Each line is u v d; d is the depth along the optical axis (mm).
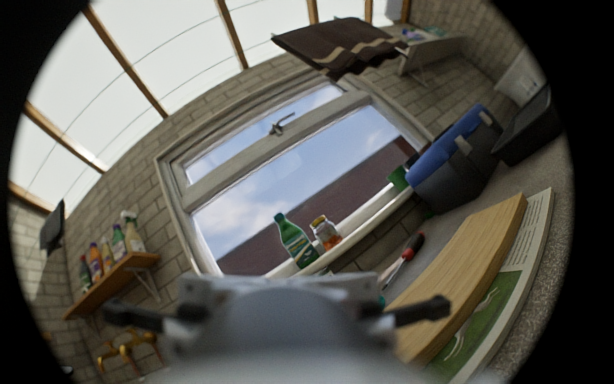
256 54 991
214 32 751
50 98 399
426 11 927
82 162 753
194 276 79
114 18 392
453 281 149
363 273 90
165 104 910
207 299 60
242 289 57
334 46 473
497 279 108
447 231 346
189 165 899
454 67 906
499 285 100
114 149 871
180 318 65
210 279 78
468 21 695
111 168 858
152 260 622
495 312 83
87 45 391
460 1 616
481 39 712
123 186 798
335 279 83
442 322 112
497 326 72
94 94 581
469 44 834
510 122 309
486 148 364
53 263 585
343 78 937
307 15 904
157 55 674
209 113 876
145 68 684
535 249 83
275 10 798
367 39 512
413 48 694
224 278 81
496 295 96
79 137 654
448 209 447
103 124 724
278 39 592
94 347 518
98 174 885
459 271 154
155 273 639
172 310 587
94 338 537
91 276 578
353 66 527
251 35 871
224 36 799
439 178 422
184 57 772
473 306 108
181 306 68
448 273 170
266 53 1018
